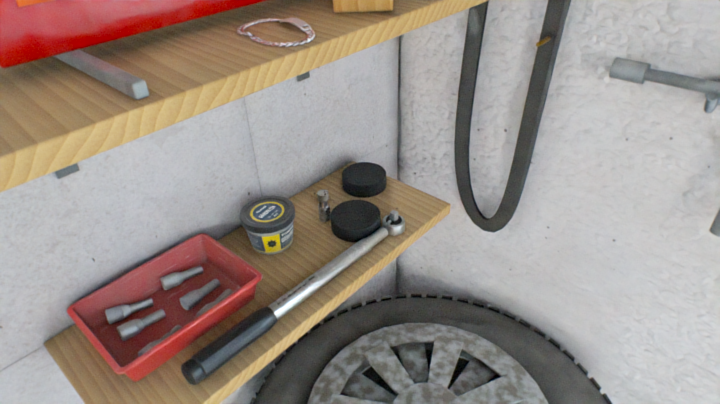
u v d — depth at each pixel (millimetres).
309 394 859
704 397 807
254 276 621
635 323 834
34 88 350
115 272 632
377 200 809
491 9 755
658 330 809
